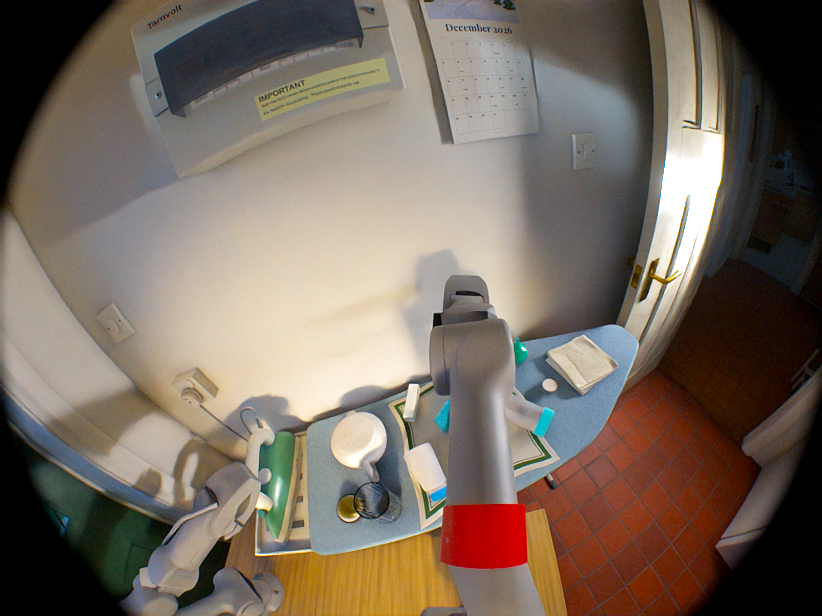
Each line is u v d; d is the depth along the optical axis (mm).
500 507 83
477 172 415
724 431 622
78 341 262
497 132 376
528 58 305
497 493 93
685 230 492
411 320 548
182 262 332
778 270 1035
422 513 359
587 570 522
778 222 1011
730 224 1121
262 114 214
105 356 332
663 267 569
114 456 251
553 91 354
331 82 218
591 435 382
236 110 200
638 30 272
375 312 510
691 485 556
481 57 295
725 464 507
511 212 478
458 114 344
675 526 467
